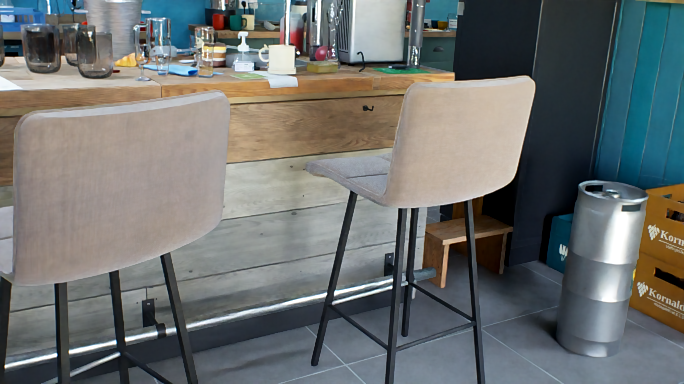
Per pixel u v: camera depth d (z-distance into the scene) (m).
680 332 2.672
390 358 1.981
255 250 2.356
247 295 2.390
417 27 2.527
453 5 5.895
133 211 1.349
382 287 2.496
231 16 4.385
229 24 4.644
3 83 1.870
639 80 3.094
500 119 1.857
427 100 1.695
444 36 5.191
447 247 2.910
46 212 1.223
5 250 1.357
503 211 3.185
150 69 2.258
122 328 1.876
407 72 2.452
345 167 2.030
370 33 2.535
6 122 1.849
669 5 2.929
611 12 3.075
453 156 1.813
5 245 1.383
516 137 1.947
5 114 1.868
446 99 1.717
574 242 2.426
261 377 2.248
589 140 3.243
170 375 2.235
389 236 2.642
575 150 3.213
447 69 5.337
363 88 2.332
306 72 2.355
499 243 3.095
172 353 2.330
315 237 2.468
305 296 2.342
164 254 1.578
